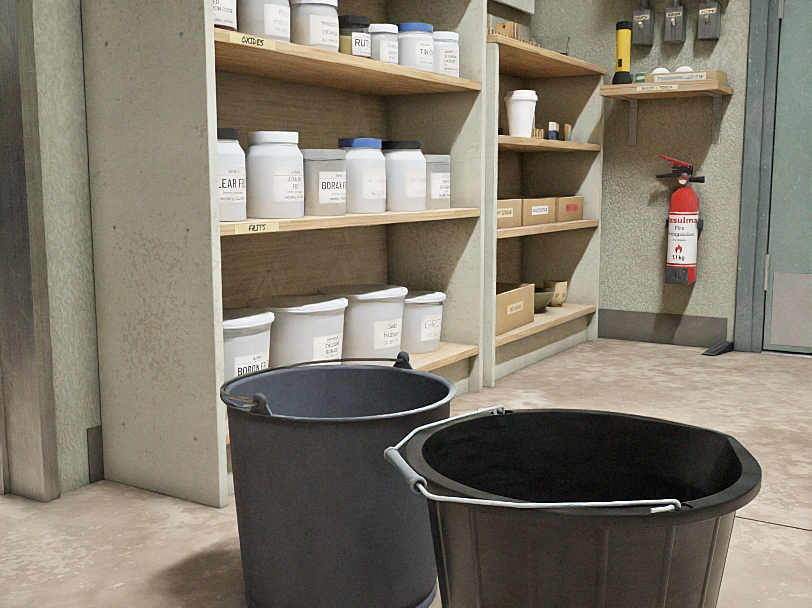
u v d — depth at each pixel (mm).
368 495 1013
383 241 2310
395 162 1951
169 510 1442
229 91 1787
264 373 1217
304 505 1012
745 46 2669
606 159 2931
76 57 1484
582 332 2925
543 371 2486
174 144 1407
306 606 1040
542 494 1014
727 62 2701
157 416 1501
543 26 2990
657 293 2895
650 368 2523
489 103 2203
